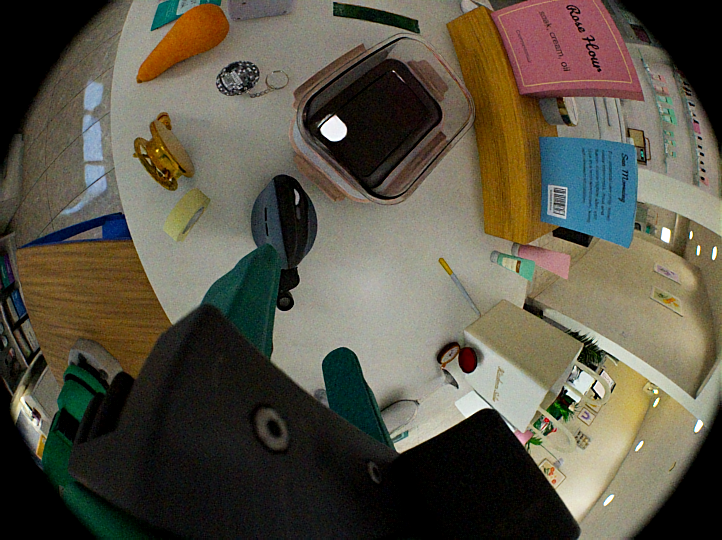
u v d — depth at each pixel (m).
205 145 0.190
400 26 0.199
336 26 0.179
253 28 0.145
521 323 0.408
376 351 0.381
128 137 0.139
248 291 0.053
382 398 0.438
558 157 0.236
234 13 0.111
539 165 0.269
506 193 0.307
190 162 0.176
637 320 1.132
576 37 0.077
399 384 0.441
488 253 0.410
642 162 0.535
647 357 0.797
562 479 1.844
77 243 0.194
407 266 0.345
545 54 0.135
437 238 0.349
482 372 0.451
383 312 0.357
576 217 0.244
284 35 0.165
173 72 0.132
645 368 0.771
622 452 1.440
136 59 0.091
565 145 0.216
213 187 0.211
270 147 0.220
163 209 0.193
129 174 0.157
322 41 0.184
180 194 0.197
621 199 0.164
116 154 0.138
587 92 0.130
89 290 0.228
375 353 0.382
